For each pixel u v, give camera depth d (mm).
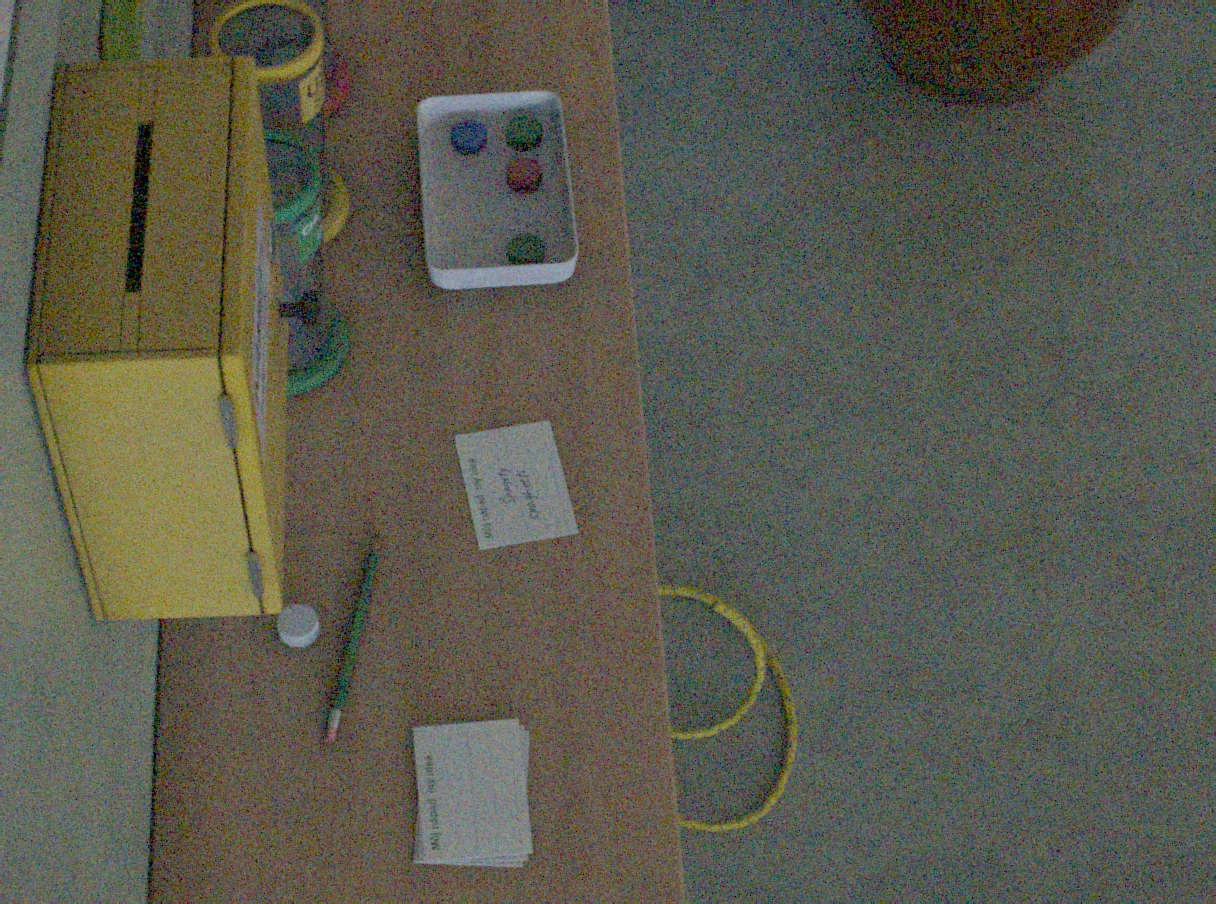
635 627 1773
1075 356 2945
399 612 1775
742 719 2645
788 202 3076
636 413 1884
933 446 2862
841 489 2824
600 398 1892
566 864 1662
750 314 2970
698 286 2994
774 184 3093
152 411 1296
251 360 1316
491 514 1825
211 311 1282
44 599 1302
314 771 1698
